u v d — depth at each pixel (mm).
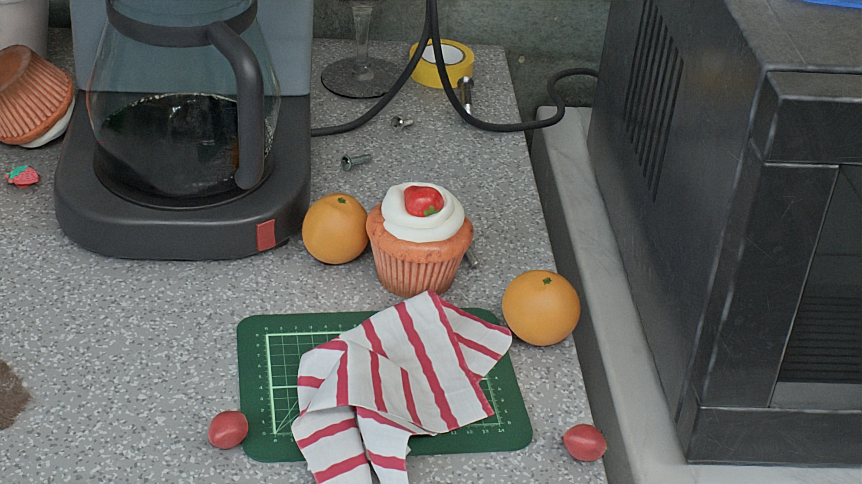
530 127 1103
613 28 1071
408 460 775
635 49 996
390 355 846
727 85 778
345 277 921
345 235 904
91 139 981
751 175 731
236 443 765
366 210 992
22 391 806
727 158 773
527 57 1261
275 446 775
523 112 1290
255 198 927
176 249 911
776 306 768
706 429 820
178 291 897
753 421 817
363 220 915
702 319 814
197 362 838
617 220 1035
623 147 1024
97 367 828
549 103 1283
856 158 713
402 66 1190
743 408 812
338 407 786
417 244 873
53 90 1008
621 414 892
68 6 1217
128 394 809
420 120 1110
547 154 1182
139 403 803
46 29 1082
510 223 988
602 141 1096
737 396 805
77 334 854
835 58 727
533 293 845
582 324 1013
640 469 848
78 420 788
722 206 779
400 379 807
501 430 797
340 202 913
